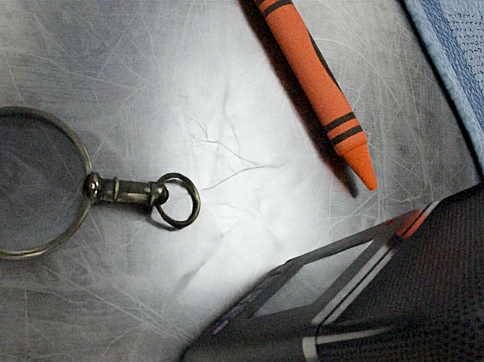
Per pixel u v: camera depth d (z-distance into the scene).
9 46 0.191
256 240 0.210
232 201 0.211
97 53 0.206
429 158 0.266
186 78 0.219
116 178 0.184
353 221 0.233
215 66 0.227
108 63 0.206
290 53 0.236
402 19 0.292
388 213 0.243
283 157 0.228
